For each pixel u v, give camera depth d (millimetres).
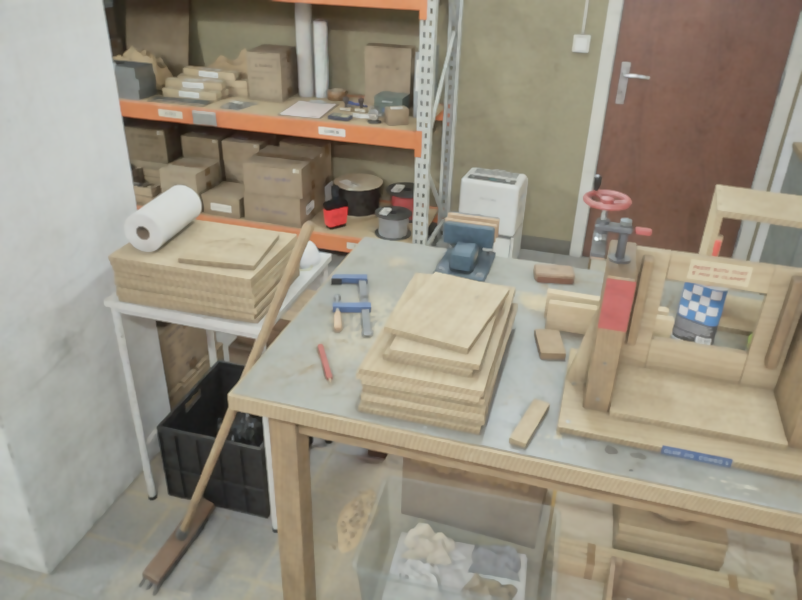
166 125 4304
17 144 1706
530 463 1396
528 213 4054
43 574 2088
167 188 3986
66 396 2022
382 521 2299
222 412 2636
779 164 3554
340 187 3935
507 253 3760
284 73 3794
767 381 1549
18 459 1880
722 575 2070
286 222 3863
